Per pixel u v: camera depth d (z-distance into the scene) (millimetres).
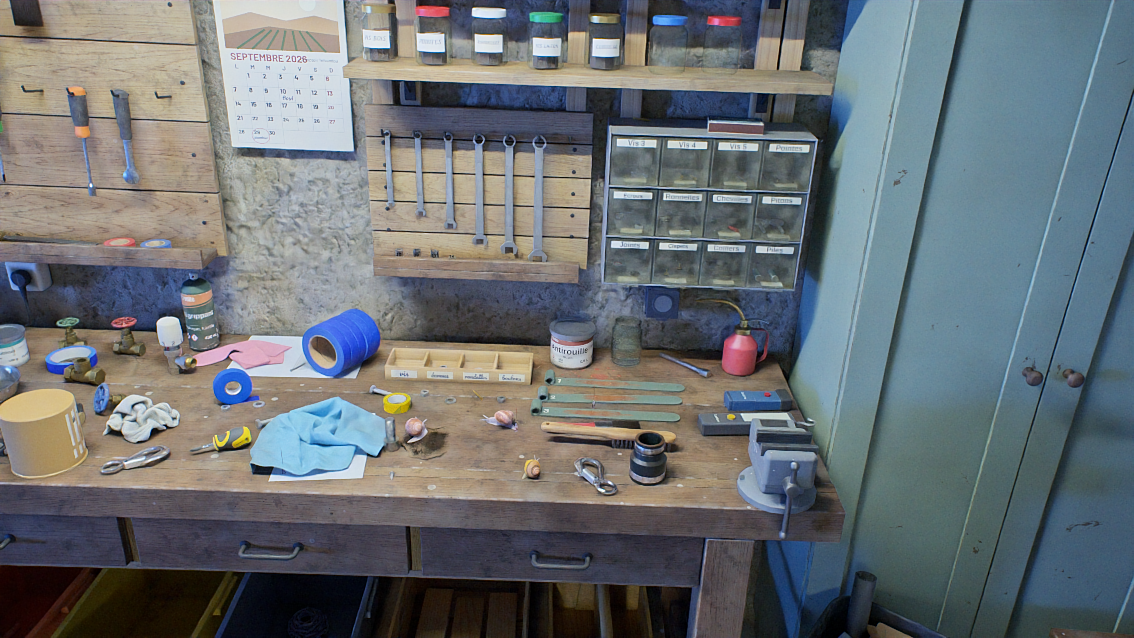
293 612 2204
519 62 1840
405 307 2141
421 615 2157
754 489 1596
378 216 1989
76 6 1813
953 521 1900
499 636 2101
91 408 1824
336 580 2216
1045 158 1567
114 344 2037
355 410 1780
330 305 2142
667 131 1786
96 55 1853
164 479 1604
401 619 2030
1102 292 1663
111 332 2153
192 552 1657
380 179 1953
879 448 1826
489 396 1922
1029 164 1572
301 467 1643
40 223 2012
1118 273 1647
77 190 1977
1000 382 1756
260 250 2085
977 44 1488
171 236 2019
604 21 1721
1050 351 1717
